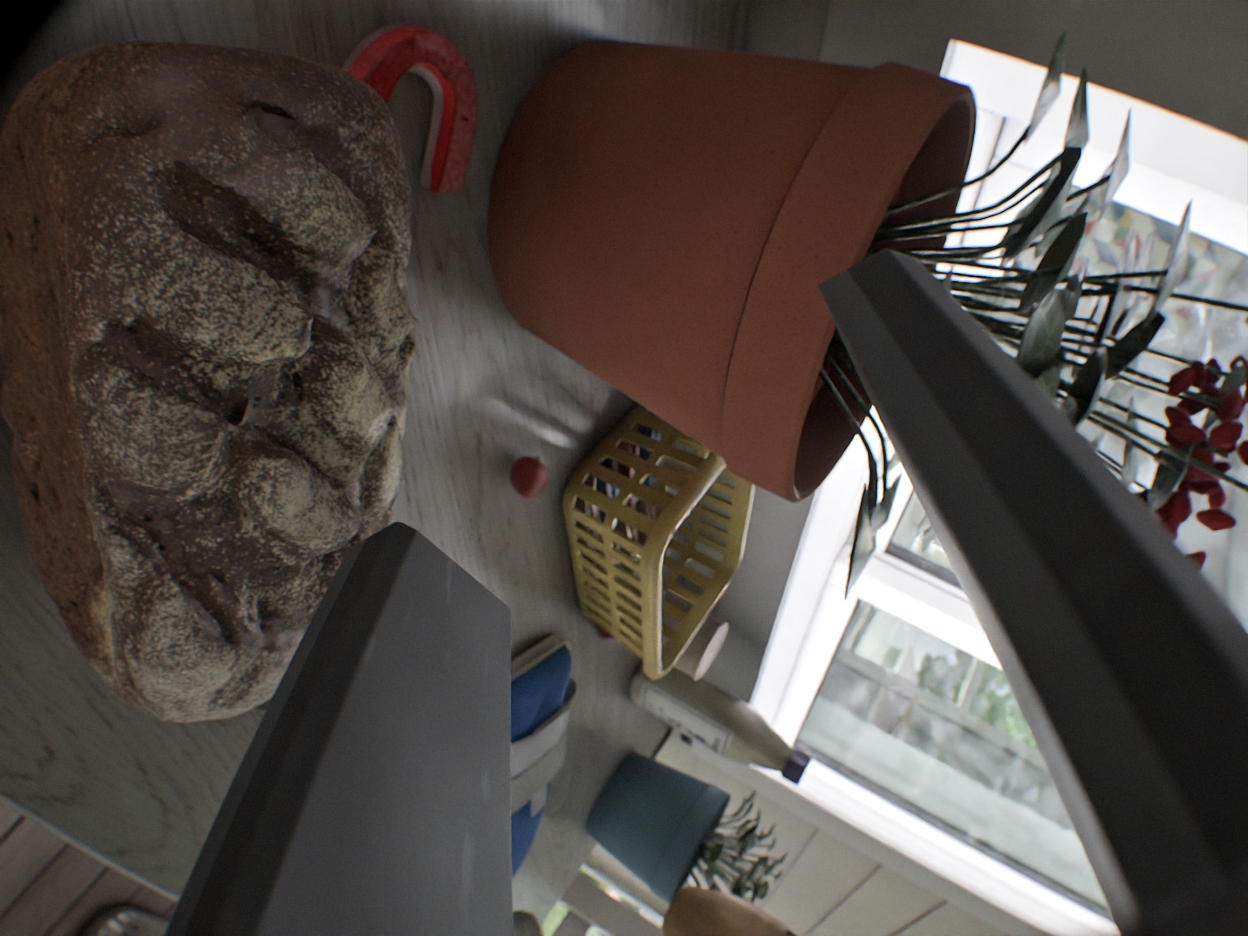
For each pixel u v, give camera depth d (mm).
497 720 80
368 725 63
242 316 125
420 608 76
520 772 552
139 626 146
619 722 906
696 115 261
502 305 348
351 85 144
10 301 140
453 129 256
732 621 895
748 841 932
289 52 198
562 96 285
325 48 208
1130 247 258
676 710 842
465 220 300
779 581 792
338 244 138
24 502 173
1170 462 276
